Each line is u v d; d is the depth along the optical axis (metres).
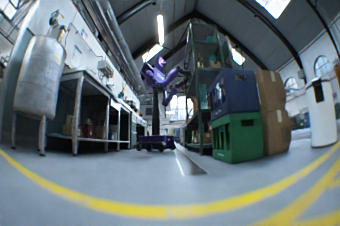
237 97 0.865
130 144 3.058
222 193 0.363
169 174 0.687
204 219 0.233
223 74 0.901
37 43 0.632
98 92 1.868
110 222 0.208
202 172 0.699
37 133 0.990
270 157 0.738
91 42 2.254
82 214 0.205
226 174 0.578
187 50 2.552
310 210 0.104
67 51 1.549
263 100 0.883
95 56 2.485
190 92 2.575
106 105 1.923
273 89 0.869
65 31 1.408
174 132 17.884
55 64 0.831
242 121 1.124
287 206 0.169
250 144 0.800
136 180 0.558
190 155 1.623
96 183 0.442
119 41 6.669
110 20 5.038
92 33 2.230
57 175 0.402
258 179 0.406
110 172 0.664
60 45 0.860
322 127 0.440
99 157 1.242
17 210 0.075
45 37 0.686
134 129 3.414
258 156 0.783
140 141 2.599
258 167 0.575
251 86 0.883
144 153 2.073
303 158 0.434
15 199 0.096
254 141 0.804
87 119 2.078
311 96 0.550
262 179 0.392
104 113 3.013
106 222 0.204
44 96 0.723
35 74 0.632
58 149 1.356
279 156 0.684
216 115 1.085
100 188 0.398
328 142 0.378
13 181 0.149
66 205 0.213
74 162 0.769
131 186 0.469
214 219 0.226
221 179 0.513
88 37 2.113
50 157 0.721
